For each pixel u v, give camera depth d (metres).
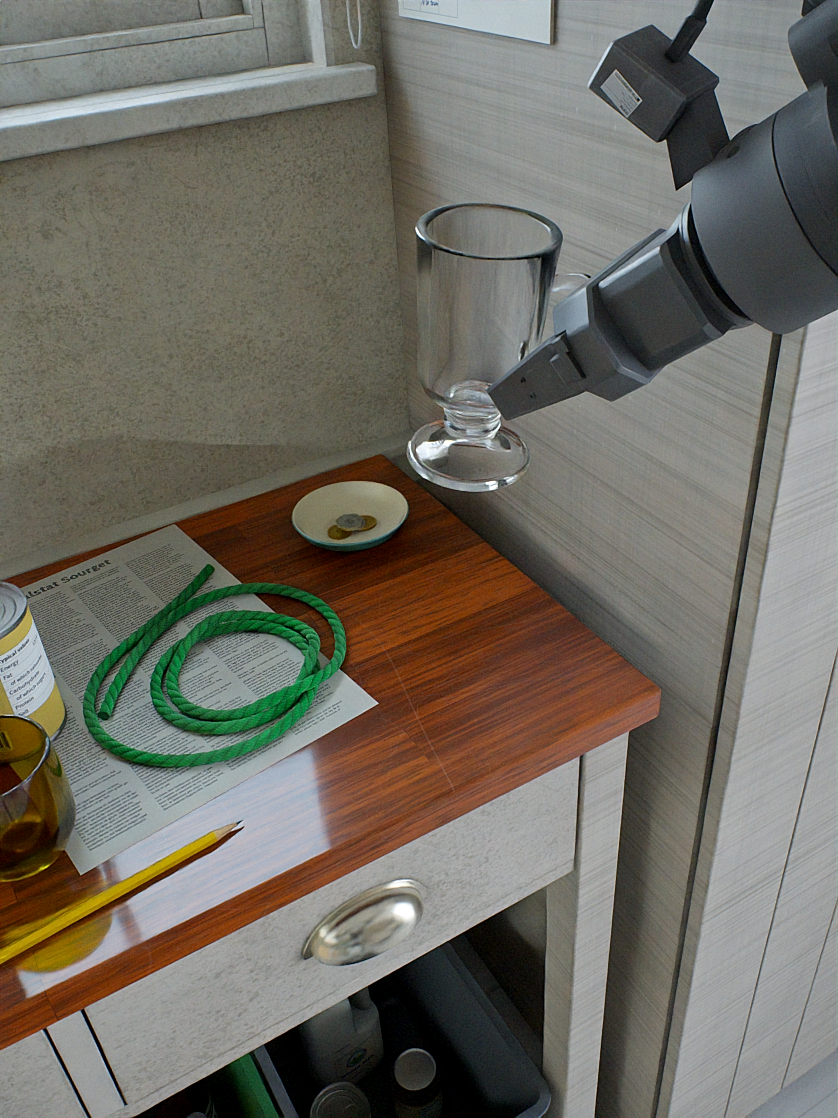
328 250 0.962
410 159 0.914
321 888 0.701
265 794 0.697
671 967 1.006
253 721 0.744
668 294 0.455
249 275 0.934
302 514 0.954
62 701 0.769
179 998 0.681
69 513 0.958
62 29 0.824
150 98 0.804
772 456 0.650
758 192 0.414
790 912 1.029
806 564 0.718
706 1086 1.159
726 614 0.742
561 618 0.834
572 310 0.477
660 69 0.431
